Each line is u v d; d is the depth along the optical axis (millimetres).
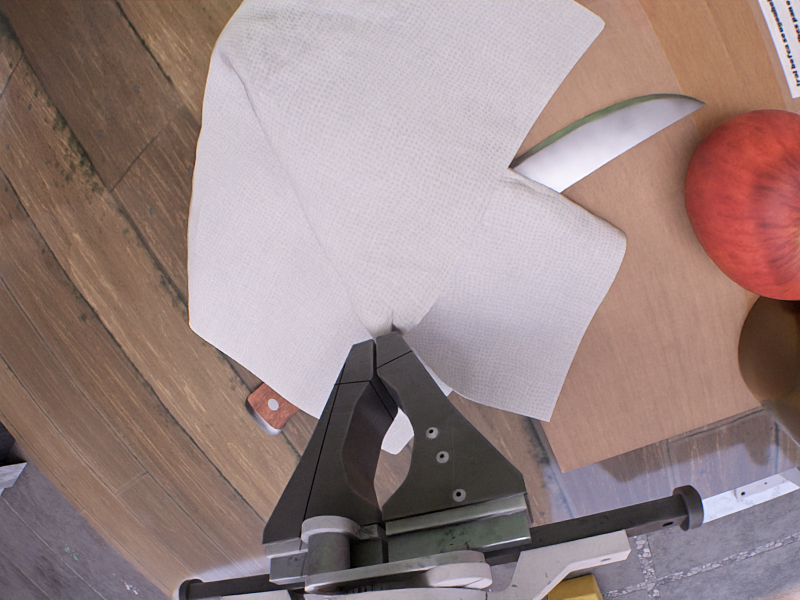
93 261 193
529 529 114
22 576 2600
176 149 153
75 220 177
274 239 175
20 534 2120
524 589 107
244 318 200
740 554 1279
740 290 155
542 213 140
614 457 227
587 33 103
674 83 109
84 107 135
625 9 94
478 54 116
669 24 93
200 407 249
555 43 108
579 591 1391
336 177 134
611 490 241
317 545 112
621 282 166
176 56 123
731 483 223
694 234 146
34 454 313
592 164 133
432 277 155
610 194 144
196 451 273
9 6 90
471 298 173
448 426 128
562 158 135
